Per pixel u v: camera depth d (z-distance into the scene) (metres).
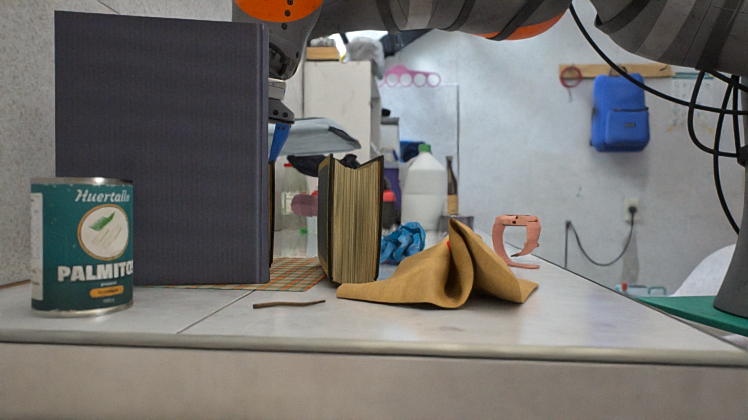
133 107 0.547
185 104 0.555
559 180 2.732
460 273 0.482
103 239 0.417
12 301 0.470
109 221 0.421
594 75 2.689
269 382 0.346
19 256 0.560
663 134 2.684
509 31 0.824
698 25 0.705
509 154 2.750
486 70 2.751
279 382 0.346
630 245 2.708
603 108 2.569
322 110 1.941
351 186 0.557
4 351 0.361
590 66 2.690
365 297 0.480
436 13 0.754
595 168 2.716
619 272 2.716
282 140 0.734
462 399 0.336
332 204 0.563
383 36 2.753
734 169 2.659
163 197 0.554
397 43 2.747
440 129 2.778
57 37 0.533
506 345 0.338
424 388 0.338
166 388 0.352
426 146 1.714
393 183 2.556
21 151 0.562
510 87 2.743
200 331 0.368
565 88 2.720
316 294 0.518
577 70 2.657
